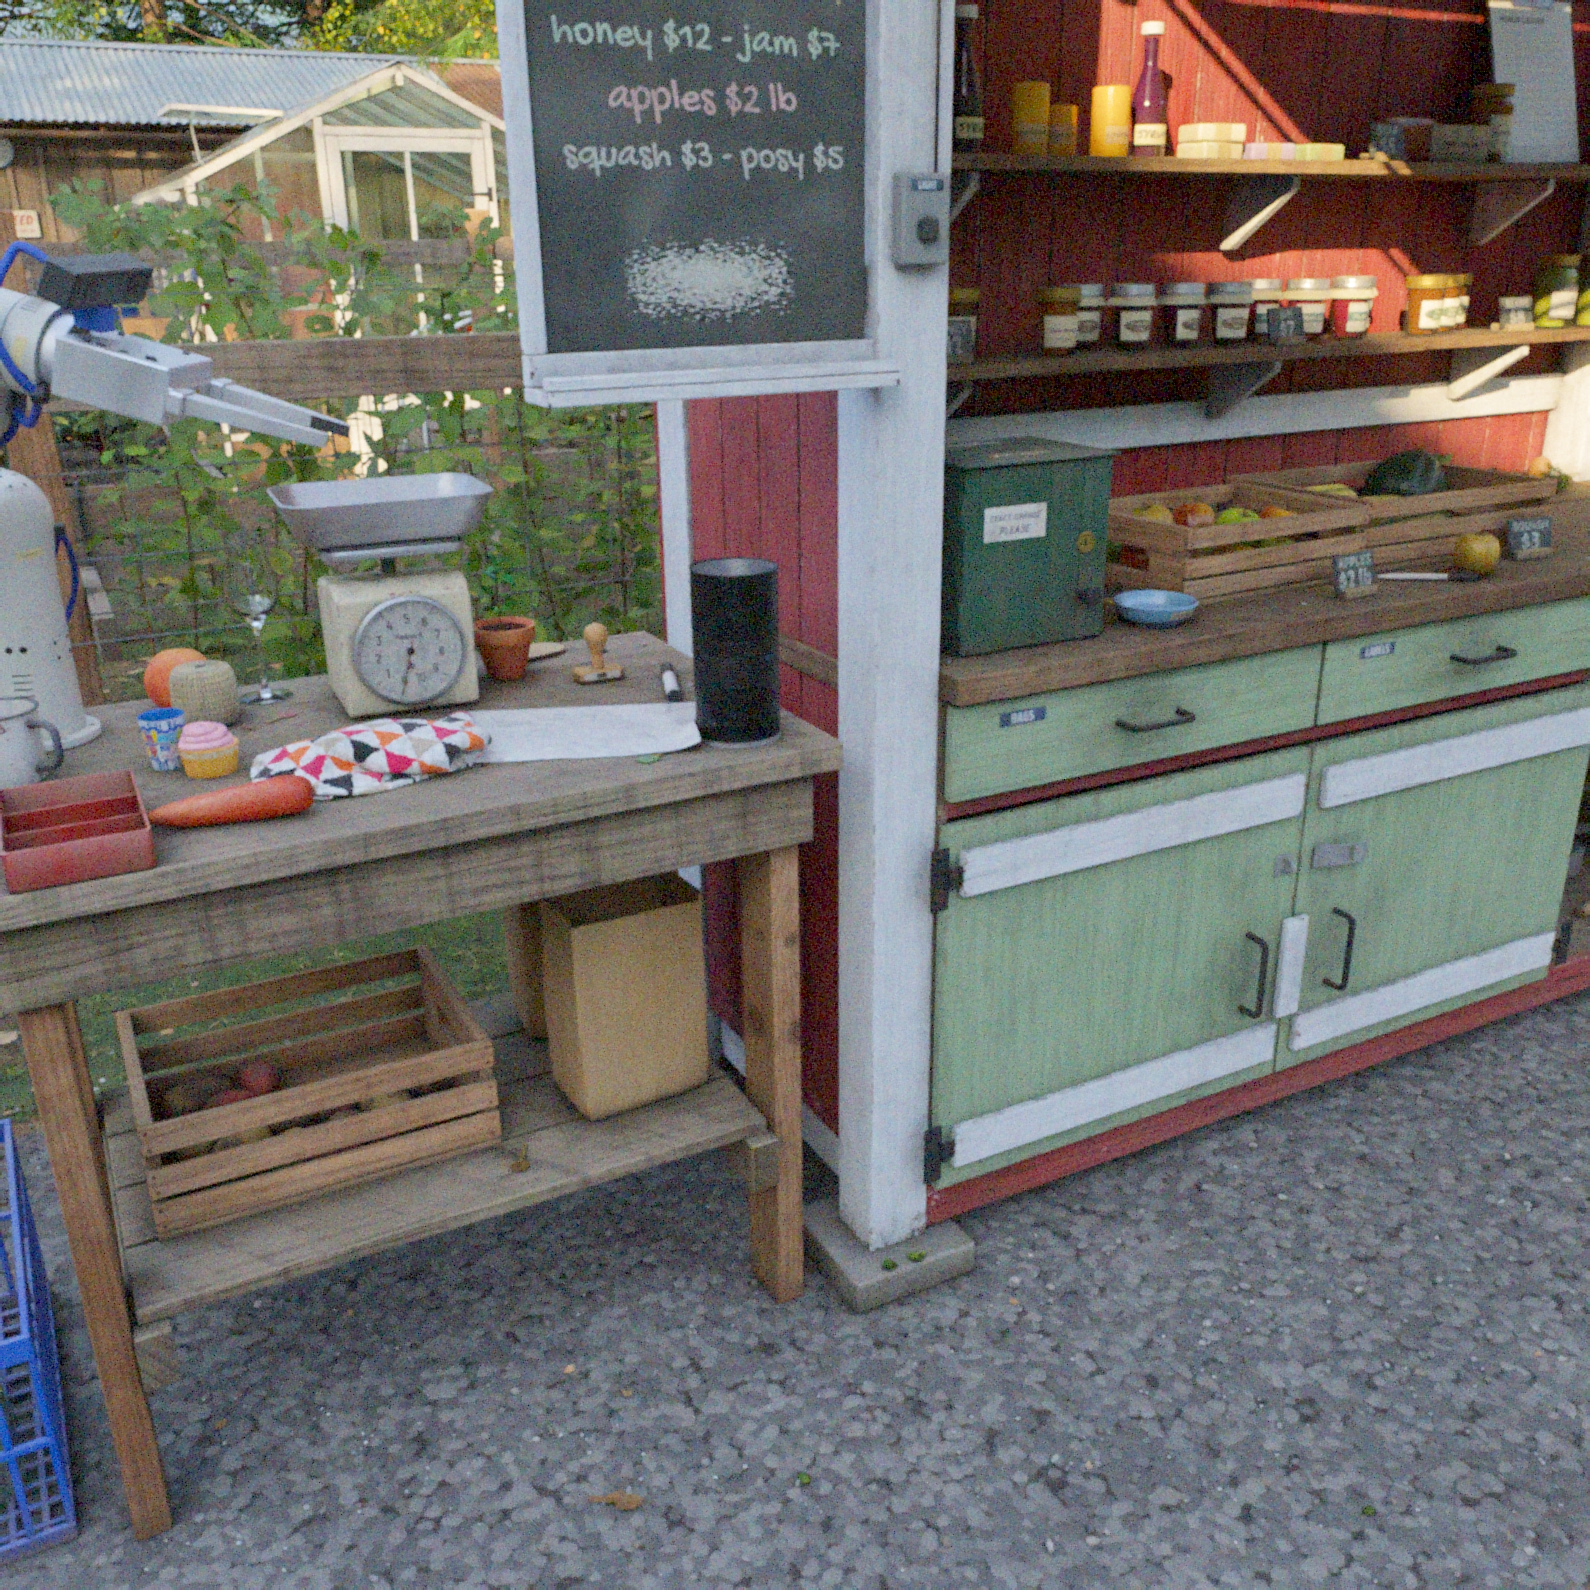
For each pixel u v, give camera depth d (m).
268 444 2.910
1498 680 2.213
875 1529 1.623
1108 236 2.397
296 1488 1.686
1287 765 2.049
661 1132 1.843
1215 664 1.922
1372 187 2.629
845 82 1.475
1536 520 2.296
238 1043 1.925
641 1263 2.051
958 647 1.786
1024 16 2.205
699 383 1.445
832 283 1.537
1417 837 2.239
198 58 13.332
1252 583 2.059
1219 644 1.888
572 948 1.762
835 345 1.553
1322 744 2.077
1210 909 2.067
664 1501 1.662
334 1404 1.807
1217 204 2.480
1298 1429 1.751
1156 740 1.915
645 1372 1.852
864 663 1.717
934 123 1.519
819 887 1.945
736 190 1.457
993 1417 1.775
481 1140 1.806
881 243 1.533
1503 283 2.862
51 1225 2.146
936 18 1.484
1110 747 1.880
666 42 1.381
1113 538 2.102
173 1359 1.558
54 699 1.681
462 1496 1.672
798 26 1.435
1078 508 1.798
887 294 1.554
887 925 1.824
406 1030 2.034
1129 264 2.434
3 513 1.588
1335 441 2.780
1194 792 1.978
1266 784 2.022
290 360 2.177
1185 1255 2.053
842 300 1.548
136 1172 1.776
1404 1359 1.858
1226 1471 1.693
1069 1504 1.652
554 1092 1.933
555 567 3.367
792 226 1.496
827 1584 1.557
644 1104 1.891
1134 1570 1.569
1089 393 2.476
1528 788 2.334
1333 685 2.043
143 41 21.402
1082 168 2.086
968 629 1.776
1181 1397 1.802
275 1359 1.882
